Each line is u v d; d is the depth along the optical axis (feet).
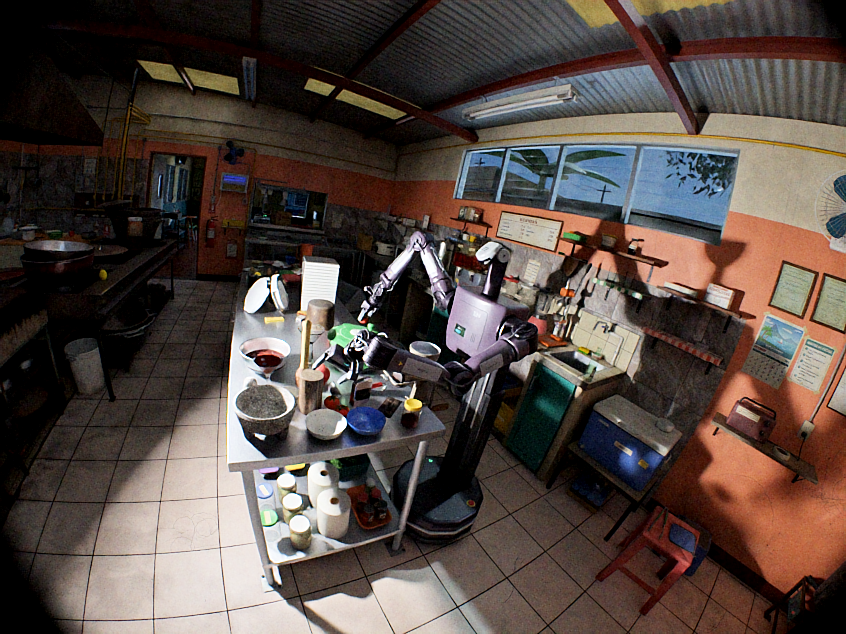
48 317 3.934
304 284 6.094
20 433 2.677
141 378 6.378
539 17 4.348
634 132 6.469
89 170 9.431
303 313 6.029
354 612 3.236
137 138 10.285
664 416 5.995
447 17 5.081
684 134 5.402
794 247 3.764
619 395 6.463
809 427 3.269
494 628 3.294
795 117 3.285
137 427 4.944
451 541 4.711
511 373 10.248
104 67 7.290
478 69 7.022
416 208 16.025
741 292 4.720
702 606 3.287
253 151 13.864
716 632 2.694
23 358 3.276
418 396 4.010
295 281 7.411
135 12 4.316
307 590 3.369
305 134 14.936
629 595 3.792
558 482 6.765
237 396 2.649
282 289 5.873
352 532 3.969
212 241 14.014
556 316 7.553
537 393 6.949
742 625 2.643
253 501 2.662
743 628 2.577
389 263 14.289
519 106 7.029
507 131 10.474
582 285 8.104
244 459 2.397
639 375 6.627
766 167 4.057
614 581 4.113
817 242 3.366
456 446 5.086
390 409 3.735
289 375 3.919
